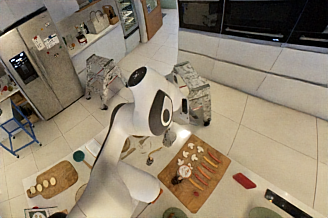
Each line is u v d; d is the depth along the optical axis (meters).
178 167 0.368
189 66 0.924
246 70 0.582
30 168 1.628
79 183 0.612
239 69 0.656
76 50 2.236
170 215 0.233
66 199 0.549
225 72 0.831
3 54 1.744
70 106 2.415
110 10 2.334
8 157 1.954
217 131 0.669
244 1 0.451
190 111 0.277
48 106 2.215
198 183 0.253
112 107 1.917
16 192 1.329
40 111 2.193
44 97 2.136
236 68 0.688
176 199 0.271
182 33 1.315
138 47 2.761
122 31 2.499
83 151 0.802
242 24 0.529
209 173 0.249
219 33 0.794
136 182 0.277
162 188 0.349
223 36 0.774
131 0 2.345
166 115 0.205
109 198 0.144
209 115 0.760
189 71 0.888
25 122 2.403
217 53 0.887
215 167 0.246
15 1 1.707
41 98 2.123
